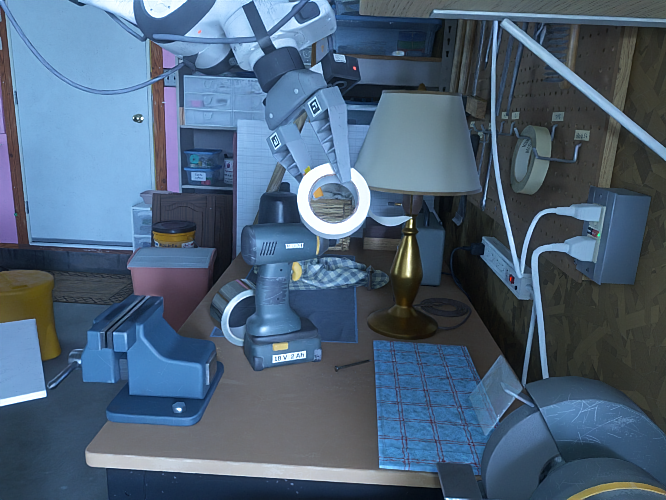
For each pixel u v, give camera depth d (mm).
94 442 663
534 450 461
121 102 3634
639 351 636
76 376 2469
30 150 3740
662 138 611
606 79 703
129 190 3787
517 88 1078
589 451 448
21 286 2453
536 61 975
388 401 780
